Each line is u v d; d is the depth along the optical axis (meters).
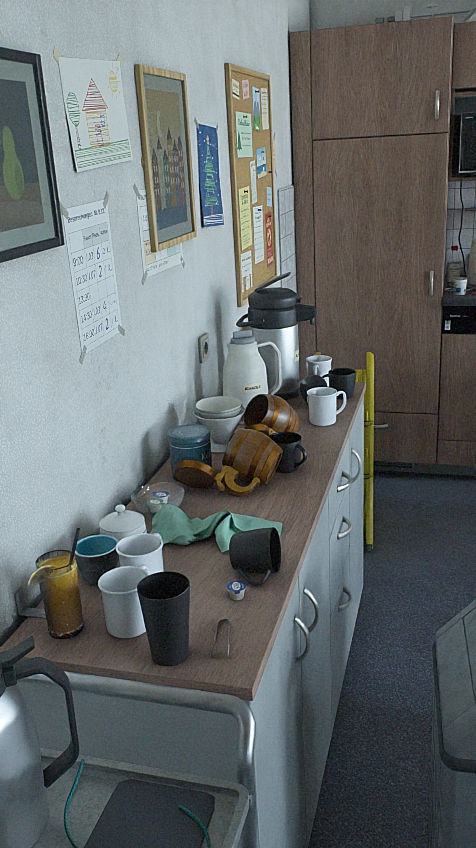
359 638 2.699
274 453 1.819
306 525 1.655
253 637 1.289
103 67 1.634
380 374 3.756
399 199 3.454
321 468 1.940
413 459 3.861
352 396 2.459
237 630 1.310
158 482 1.915
